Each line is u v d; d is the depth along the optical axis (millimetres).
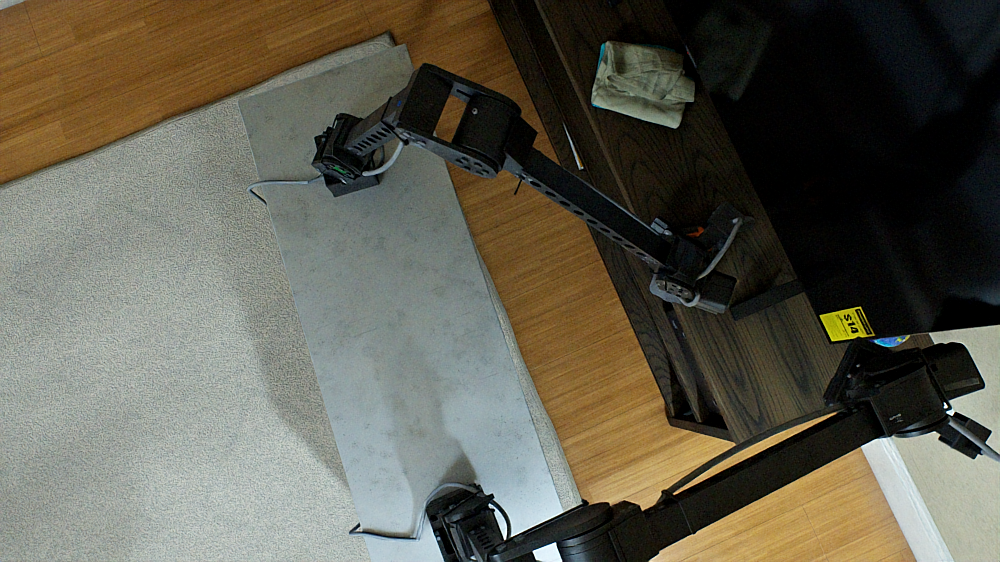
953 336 1196
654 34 1270
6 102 1831
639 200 1222
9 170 1802
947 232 756
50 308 1738
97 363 1715
